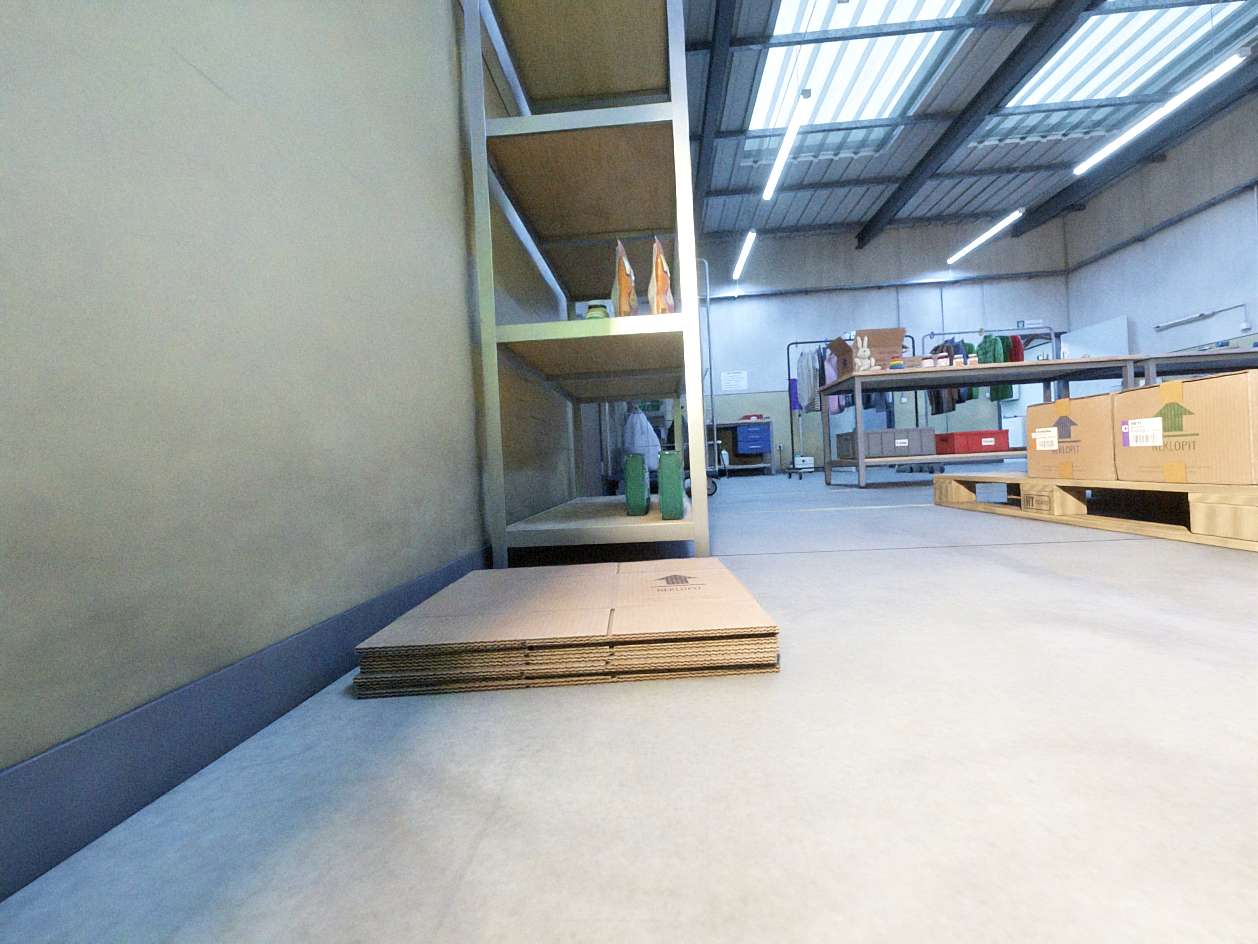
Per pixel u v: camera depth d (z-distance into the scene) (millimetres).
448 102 1022
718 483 5357
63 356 338
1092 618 667
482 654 543
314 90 608
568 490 2096
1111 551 1068
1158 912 248
